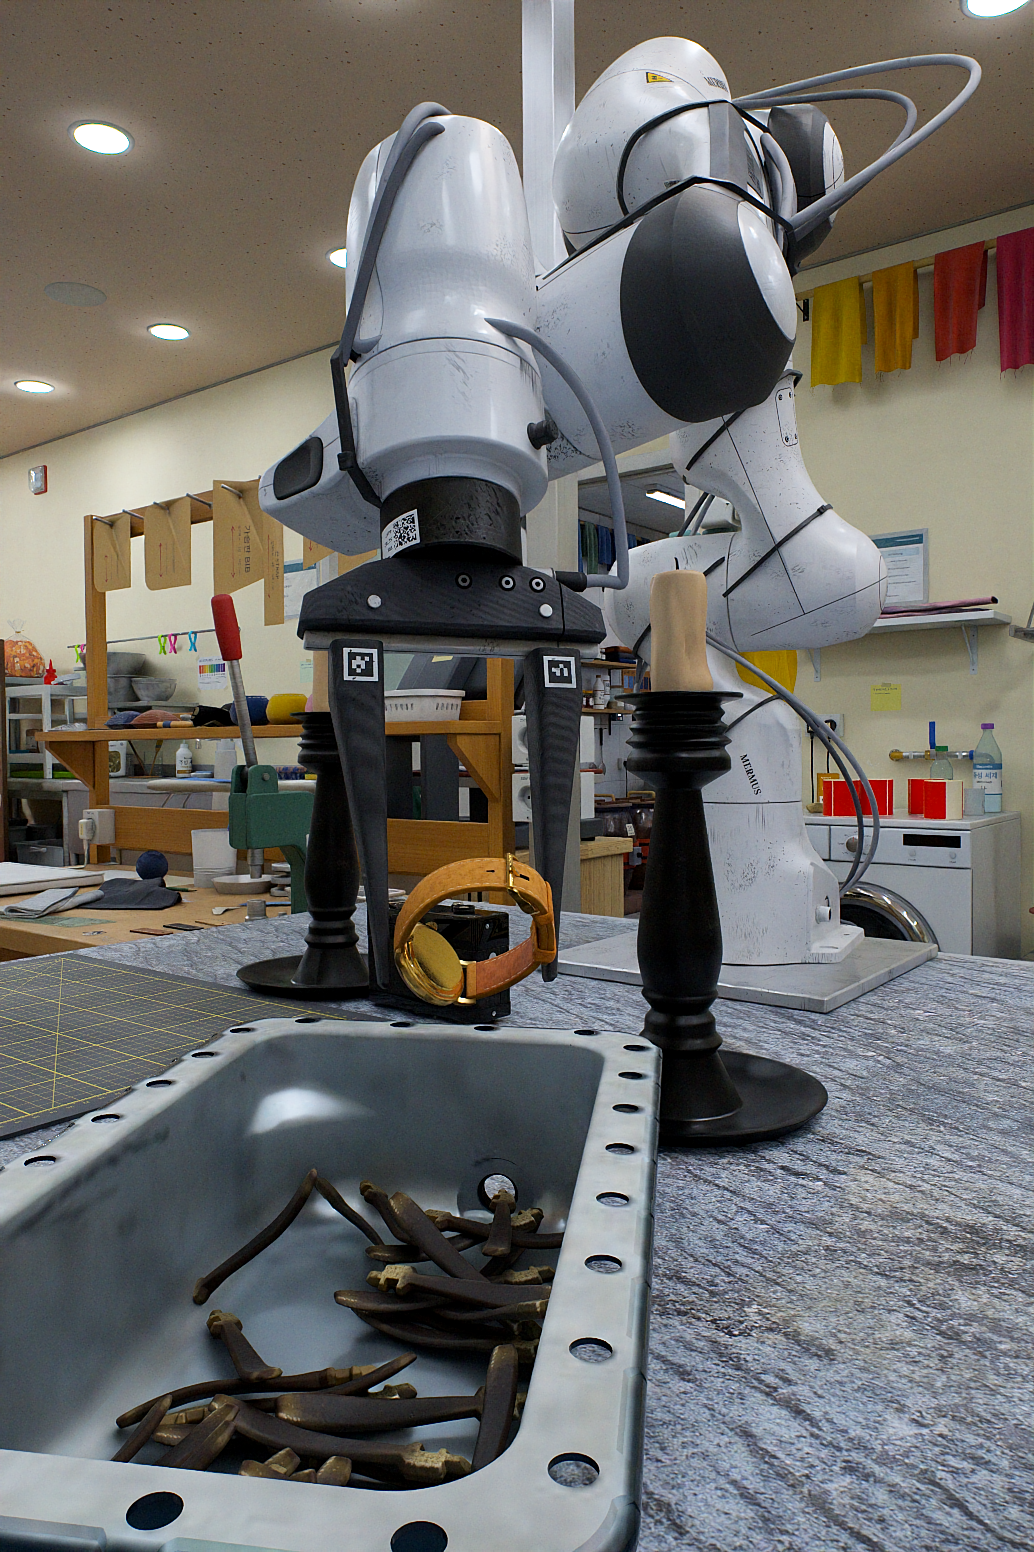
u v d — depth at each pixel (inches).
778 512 36.28
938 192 124.65
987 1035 29.77
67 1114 23.66
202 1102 16.03
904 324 131.69
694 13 93.75
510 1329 14.02
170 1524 6.82
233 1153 16.96
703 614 23.76
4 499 233.40
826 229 32.14
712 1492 11.69
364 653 17.26
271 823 57.71
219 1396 12.31
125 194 123.46
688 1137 21.22
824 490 143.24
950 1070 26.63
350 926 36.90
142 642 203.46
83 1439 12.15
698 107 24.08
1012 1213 18.53
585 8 92.99
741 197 20.05
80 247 136.39
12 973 38.67
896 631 137.82
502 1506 6.98
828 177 30.95
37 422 209.05
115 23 94.37
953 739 134.01
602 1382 8.34
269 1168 17.75
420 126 18.80
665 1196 19.35
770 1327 14.98
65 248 136.63
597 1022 31.54
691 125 23.54
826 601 36.38
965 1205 18.87
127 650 206.55
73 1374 12.38
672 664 23.56
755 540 36.83
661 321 18.85
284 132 111.31
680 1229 18.03
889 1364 14.06
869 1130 22.56
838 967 36.56
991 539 130.69
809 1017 31.90
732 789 37.56
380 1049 18.54
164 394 193.22
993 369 130.05
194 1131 15.72
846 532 36.65
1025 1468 12.03
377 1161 18.52
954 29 96.16
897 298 131.72
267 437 180.03
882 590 36.82
